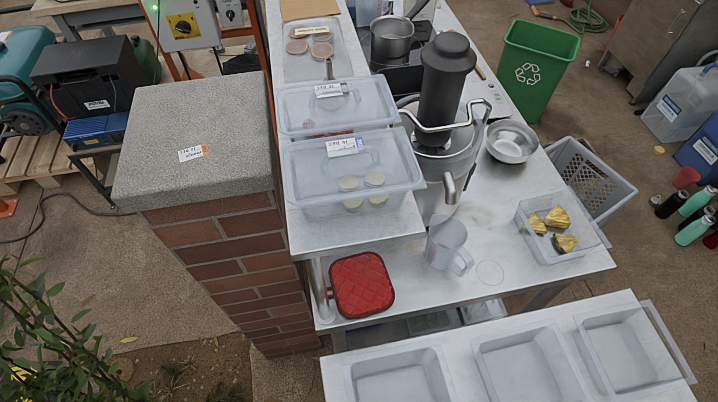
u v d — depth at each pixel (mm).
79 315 772
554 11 3222
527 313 785
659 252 1863
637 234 1924
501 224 912
